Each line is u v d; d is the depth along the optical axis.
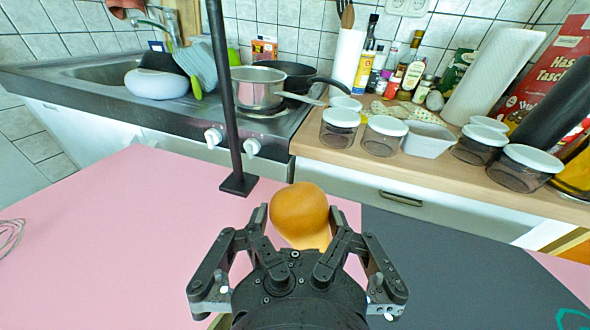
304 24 0.806
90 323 0.208
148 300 0.229
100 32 0.804
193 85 0.533
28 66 0.619
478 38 0.690
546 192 0.381
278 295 0.111
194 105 0.535
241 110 0.516
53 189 0.337
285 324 0.075
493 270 0.305
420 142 0.405
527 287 0.289
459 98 0.584
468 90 0.559
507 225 0.425
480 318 0.250
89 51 0.785
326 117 0.397
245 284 0.116
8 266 0.241
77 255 0.259
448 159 0.442
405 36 0.740
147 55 0.546
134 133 0.574
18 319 0.204
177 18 0.890
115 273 0.247
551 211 0.362
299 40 0.846
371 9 0.721
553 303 0.275
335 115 0.407
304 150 0.434
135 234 0.290
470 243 0.340
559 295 0.285
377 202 0.488
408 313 0.246
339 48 0.597
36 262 0.247
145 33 0.967
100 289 0.232
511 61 0.480
